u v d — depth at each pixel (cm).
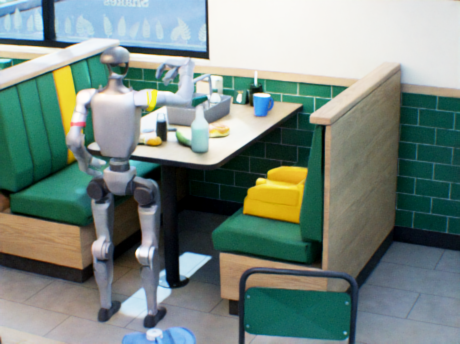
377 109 454.5
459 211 501.3
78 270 476.1
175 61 424.5
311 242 412.7
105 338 422.6
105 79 548.4
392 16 484.7
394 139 494.4
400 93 495.4
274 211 432.8
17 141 473.6
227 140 458.6
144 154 439.4
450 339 414.6
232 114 504.1
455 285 467.7
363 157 441.5
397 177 511.0
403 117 498.8
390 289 465.8
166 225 465.9
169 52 554.8
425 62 484.8
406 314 439.5
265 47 521.8
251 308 297.6
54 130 502.4
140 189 411.2
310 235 409.4
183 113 481.4
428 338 416.4
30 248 482.4
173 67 426.5
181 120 483.5
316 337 295.4
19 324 435.4
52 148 500.7
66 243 470.5
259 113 497.3
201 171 564.0
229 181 557.8
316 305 294.2
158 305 454.1
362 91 429.0
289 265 418.3
